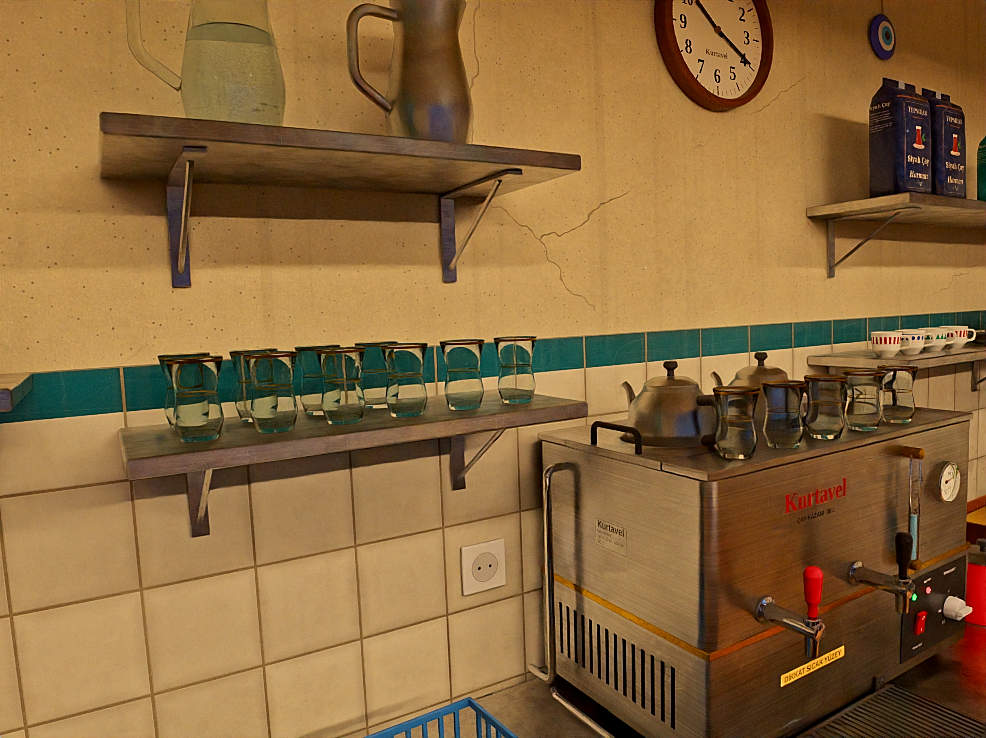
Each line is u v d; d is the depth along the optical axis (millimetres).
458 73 913
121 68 860
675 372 1376
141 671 908
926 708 1012
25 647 838
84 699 874
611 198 1271
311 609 1024
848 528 1011
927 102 1433
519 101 1161
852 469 1007
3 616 824
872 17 1662
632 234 1301
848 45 1616
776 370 1147
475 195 1112
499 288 1160
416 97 889
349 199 1021
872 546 1047
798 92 1529
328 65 994
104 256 863
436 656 1135
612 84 1259
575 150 1224
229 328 945
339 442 785
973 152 1944
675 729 931
